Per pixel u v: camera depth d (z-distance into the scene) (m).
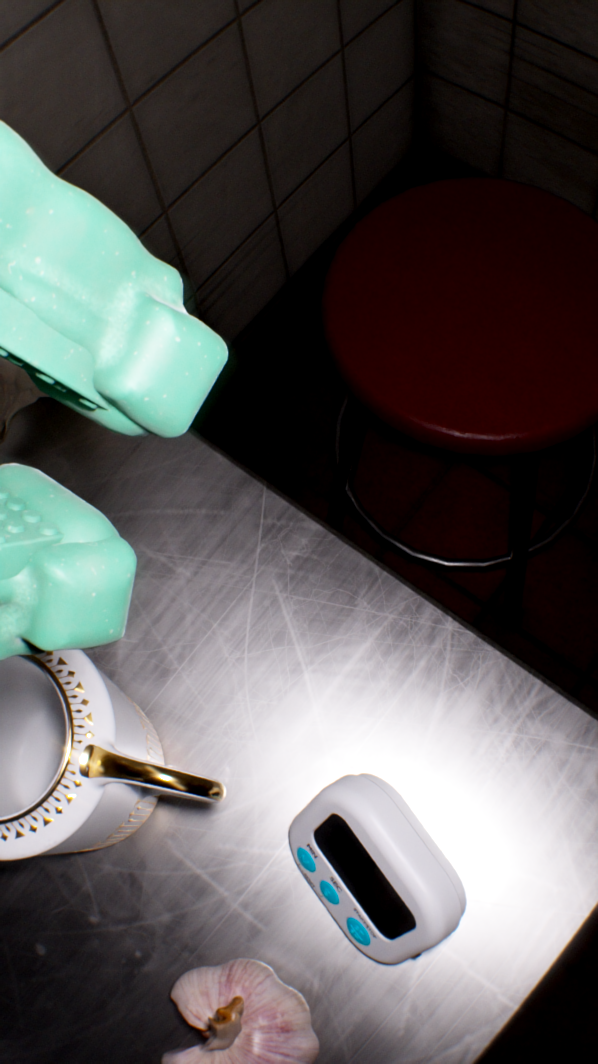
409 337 0.807
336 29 0.944
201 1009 0.282
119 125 0.771
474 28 1.027
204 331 0.116
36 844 0.255
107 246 0.108
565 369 0.783
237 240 1.055
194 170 0.904
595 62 0.948
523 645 1.173
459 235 0.843
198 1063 0.271
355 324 0.818
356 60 1.018
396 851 0.273
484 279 0.821
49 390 0.126
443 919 0.268
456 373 0.790
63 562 0.116
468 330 0.803
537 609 1.188
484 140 1.199
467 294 0.816
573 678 1.150
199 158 0.898
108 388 0.112
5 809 0.322
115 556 0.121
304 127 1.021
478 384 0.784
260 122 0.945
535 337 0.795
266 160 1.001
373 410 0.801
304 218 1.154
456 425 0.773
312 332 1.367
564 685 1.148
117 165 0.803
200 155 0.897
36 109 0.676
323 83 0.994
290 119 0.988
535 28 0.963
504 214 0.849
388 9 0.999
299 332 1.333
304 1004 0.291
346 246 0.851
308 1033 0.285
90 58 0.687
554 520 1.230
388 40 1.045
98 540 0.122
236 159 0.953
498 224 0.845
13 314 0.100
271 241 1.122
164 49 0.752
